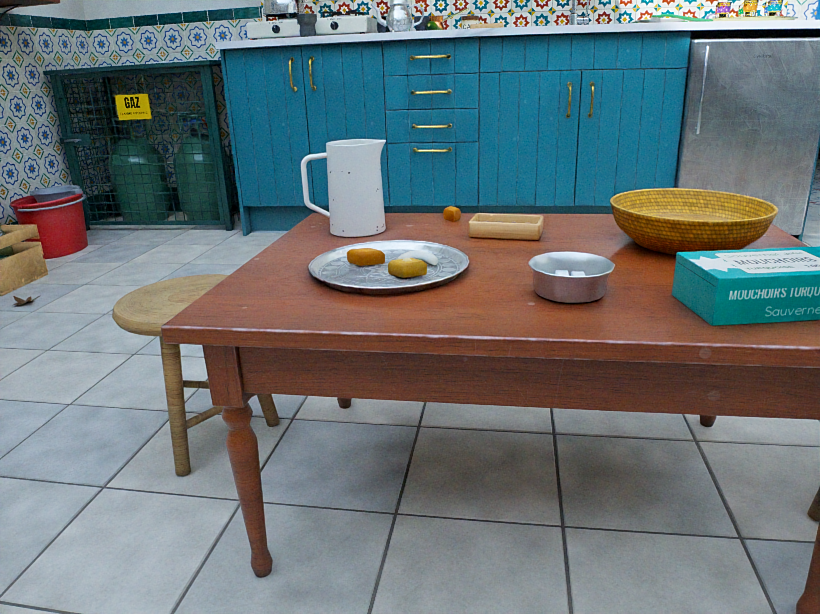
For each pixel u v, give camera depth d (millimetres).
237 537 1082
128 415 1490
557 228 1187
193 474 1259
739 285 712
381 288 858
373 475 1239
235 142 2951
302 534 1085
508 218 1179
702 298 748
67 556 1046
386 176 2886
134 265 2701
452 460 1277
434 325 762
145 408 1522
